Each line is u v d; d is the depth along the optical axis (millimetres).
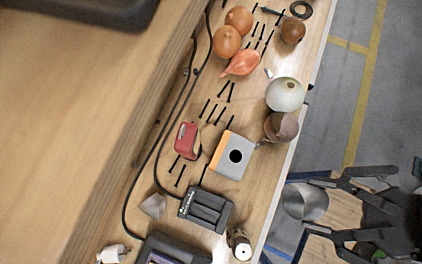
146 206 430
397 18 1647
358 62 1552
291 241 1265
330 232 255
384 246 222
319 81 1518
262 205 474
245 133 515
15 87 71
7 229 59
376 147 1394
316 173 744
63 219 60
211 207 464
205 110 530
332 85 1509
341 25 1634
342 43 1593
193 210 463
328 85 1509
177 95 541
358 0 1694
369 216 238
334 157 1384
